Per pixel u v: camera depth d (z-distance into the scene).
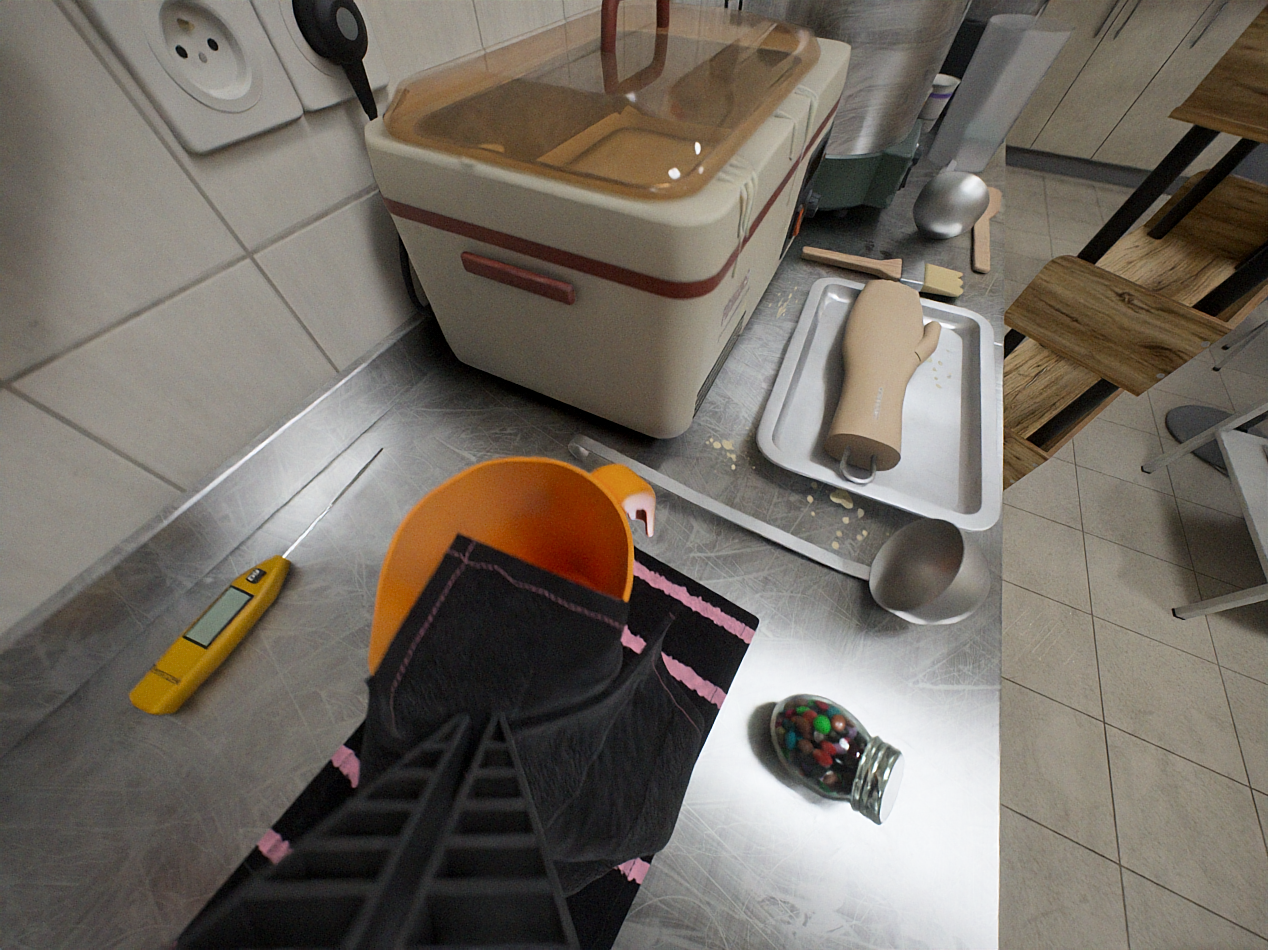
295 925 0.102
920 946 0.236
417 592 0.223
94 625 0.294
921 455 0.424
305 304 0.354
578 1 0.494
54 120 0.216
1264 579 1.287
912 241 0.662
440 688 0.159
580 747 0.198
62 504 0.270
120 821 0.261
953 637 0.329
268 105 0.279
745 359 0.504
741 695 0.304
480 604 0.169
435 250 0.347
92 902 0.241
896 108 0.583
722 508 0.377
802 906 0.244
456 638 0.163
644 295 0.288
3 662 0.260
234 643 0.313
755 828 0.263
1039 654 1.157
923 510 0.369
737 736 0.290
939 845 0.260
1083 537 1.357
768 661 0.317
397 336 0.427
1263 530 1.114
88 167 0.230
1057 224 2.506
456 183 0.290
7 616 0.267
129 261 0.257
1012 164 2.956
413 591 0.219
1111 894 0.891
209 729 0.288
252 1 0.256
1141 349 0.707
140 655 0.313
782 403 0.438
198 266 0.285
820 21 0.520
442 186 0.297
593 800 0.193
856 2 0.497
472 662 0.161
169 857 0.252
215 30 0.252
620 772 0.215
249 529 0.365
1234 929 0.865
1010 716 1.072
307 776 0.274
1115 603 1.239
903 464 0.417
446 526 0.242
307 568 0.352
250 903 0.100
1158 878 0.906
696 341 0.316
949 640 0.327
